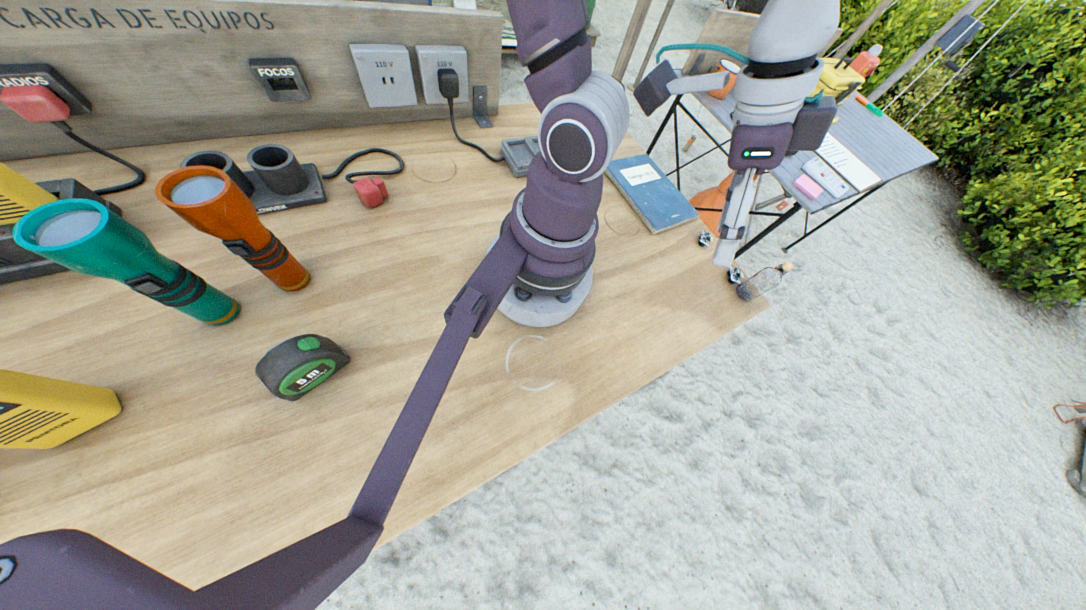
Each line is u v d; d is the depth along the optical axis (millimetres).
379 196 451
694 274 565
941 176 3298
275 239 318
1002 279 2572
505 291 318
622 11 3222
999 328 2177
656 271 544
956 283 2318
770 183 2285
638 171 653
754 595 992
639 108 2313
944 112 3102
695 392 1292
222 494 277
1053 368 2122
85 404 255
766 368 1448
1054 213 2161
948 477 1420
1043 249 2352
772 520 1121
